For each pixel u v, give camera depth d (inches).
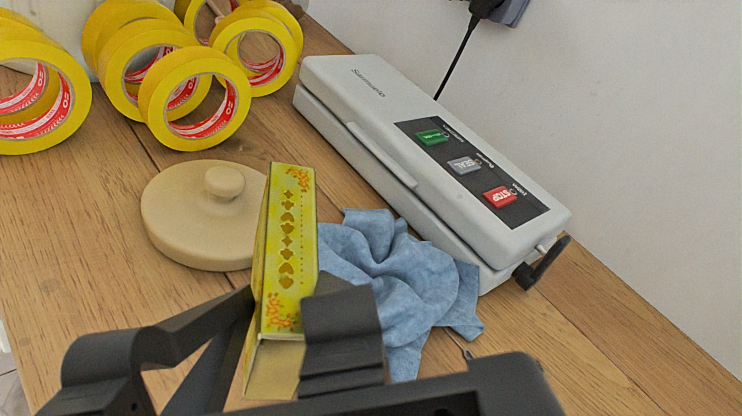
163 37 17.52
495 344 17.07
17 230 13.83
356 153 21.65
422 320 15.22
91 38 17.94
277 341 6.37
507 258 16.90
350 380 3.74
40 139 16.21
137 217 15.78
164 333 5.05
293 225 7.76
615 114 22.07
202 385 5.91
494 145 27.39
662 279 22.21
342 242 16.39
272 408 3.64
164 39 17.60
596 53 22.05
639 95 21.11
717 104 19.03
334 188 20.82
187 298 14.13
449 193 18.09
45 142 16.42
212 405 5.74
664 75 20.20
